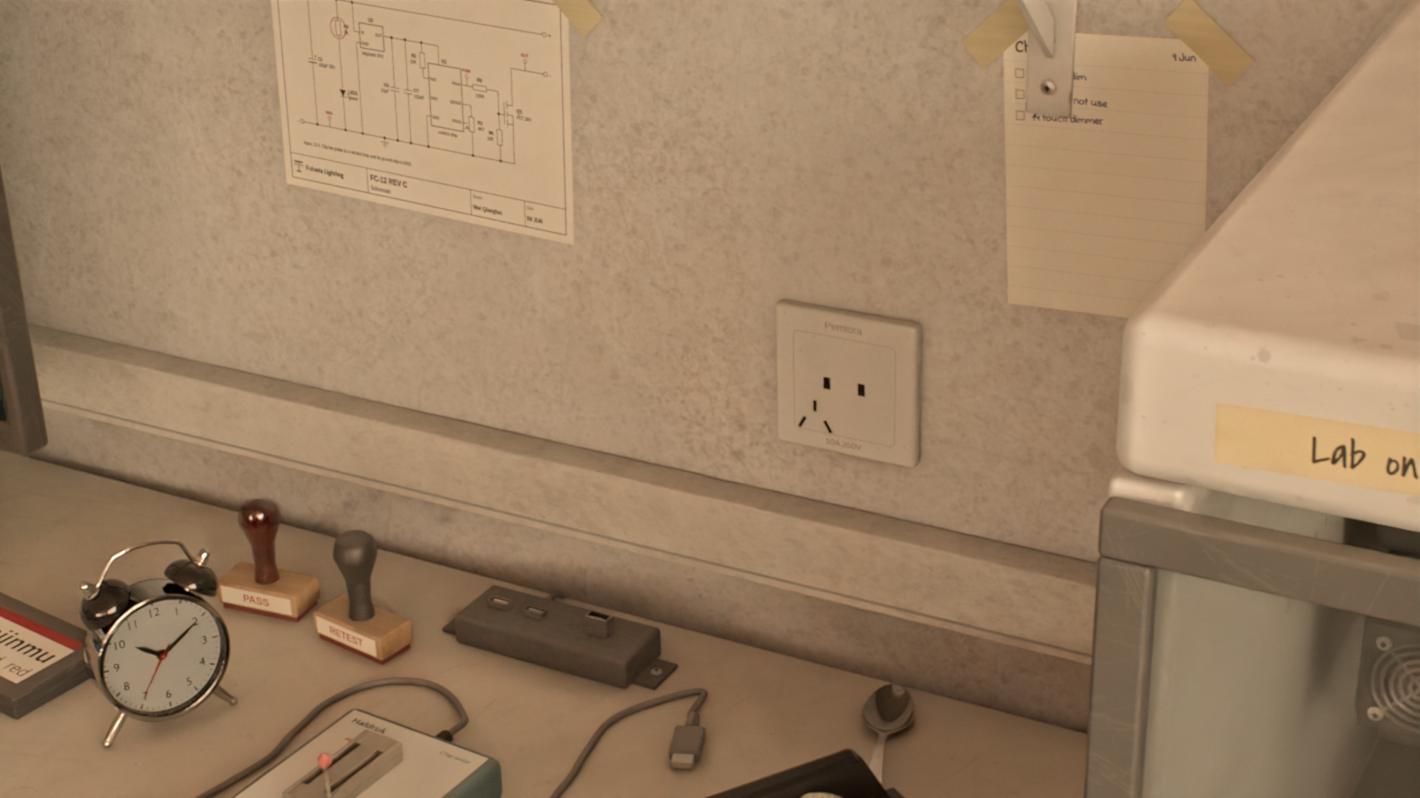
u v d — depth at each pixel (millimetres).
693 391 1281
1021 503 1203
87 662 1221
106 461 1557
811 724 1237
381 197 1336
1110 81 1081
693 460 1301
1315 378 577
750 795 1050
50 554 1440
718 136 1203
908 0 1117
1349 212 663
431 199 1318
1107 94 1084
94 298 1496
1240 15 1037
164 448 1522
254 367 1448
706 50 1186
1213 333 589
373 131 1319
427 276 1344
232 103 1365
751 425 1271
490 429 1363
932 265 1171
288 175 1366
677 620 1357
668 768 1203
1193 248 644
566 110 1245
